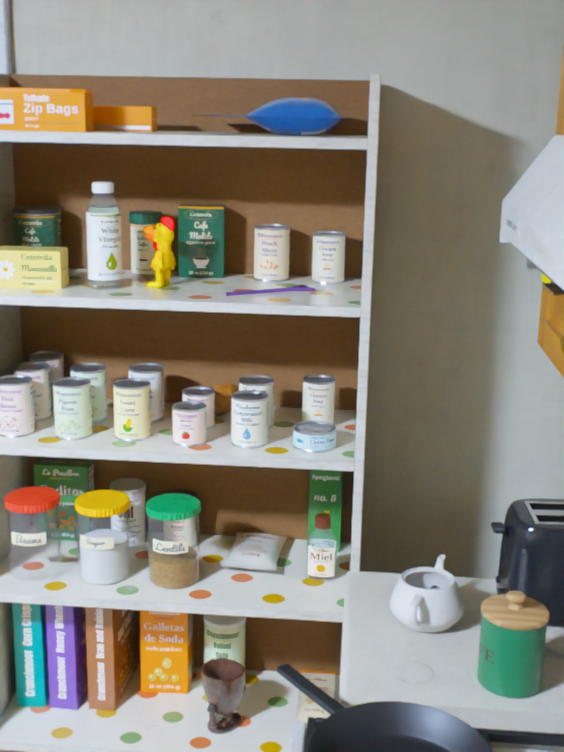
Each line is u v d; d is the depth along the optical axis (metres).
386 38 2.061
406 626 1.737
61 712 2.238
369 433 2.282
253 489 2.305
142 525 2.269
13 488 2.245
